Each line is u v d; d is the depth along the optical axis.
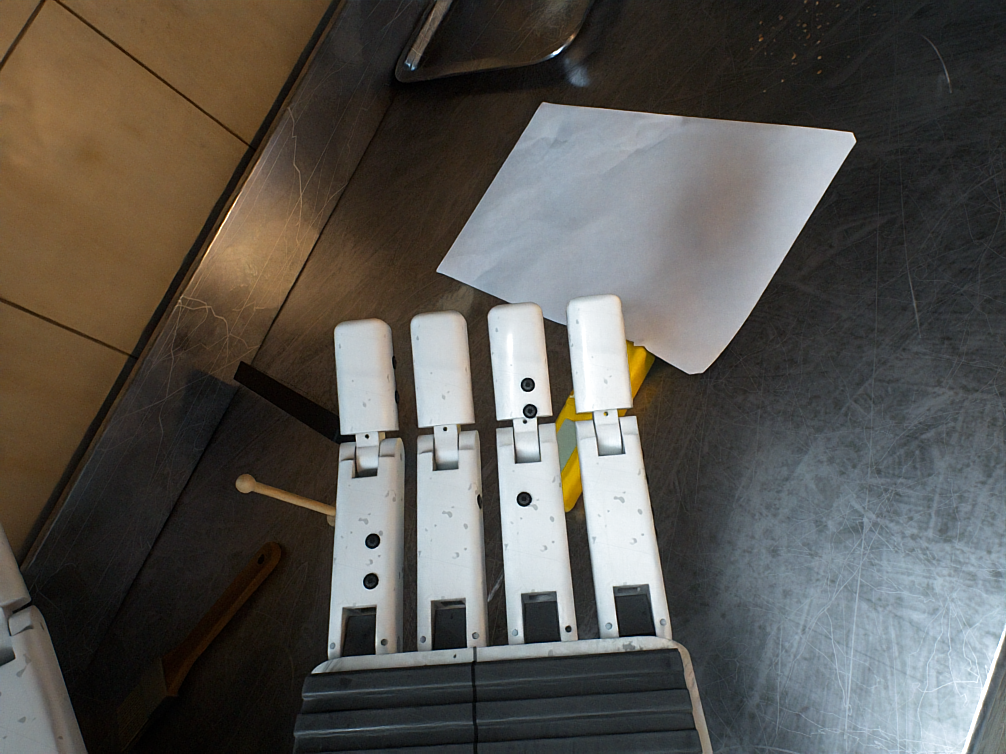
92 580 0.660
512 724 0.121
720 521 0.357
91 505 0.645
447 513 0.158
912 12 0.412
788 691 0.308
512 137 0.608
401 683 0.128
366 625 0.151
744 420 0.372
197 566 0.633
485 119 0.646
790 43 0.459
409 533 0.488
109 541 0.663
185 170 0.677
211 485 0.676
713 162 0.456
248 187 0.682
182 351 0.672
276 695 0.502
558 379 0.462
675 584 0.358
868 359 0.345
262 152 0.685
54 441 0.649
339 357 0.171
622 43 0.568
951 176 0.357
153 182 0.659
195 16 0.653
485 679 0.127
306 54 0.736
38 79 0.581
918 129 0.379
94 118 0.615
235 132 0.702
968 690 0.271
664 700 0.120
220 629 0.567
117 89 0.622
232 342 0.705
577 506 0.413
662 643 0.133
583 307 0.167
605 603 0.146
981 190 0.345
